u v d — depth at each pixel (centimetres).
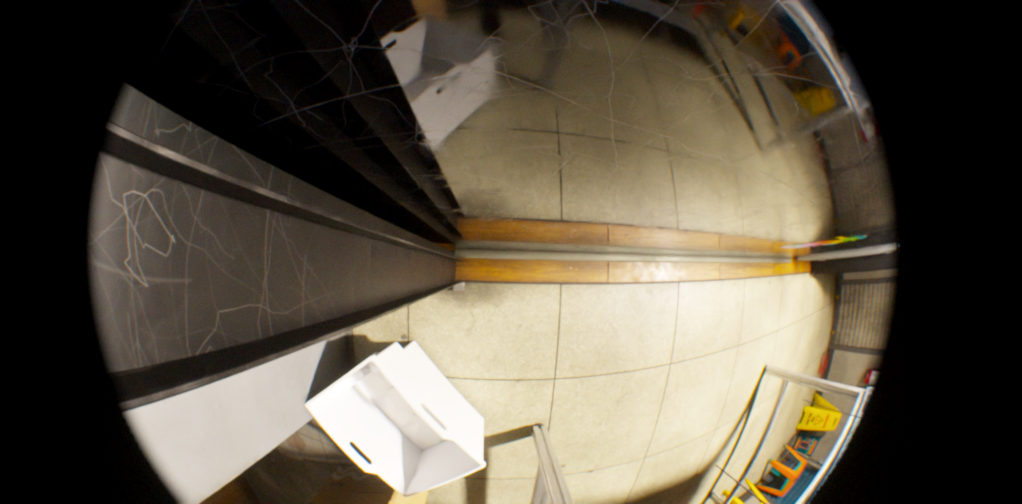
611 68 6.4
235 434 23.5
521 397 81.9
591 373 82.6
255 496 65.4
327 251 16.0
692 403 80.7
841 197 6.6
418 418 79.7
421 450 79.0
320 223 14.8
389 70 6.9
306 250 13.6
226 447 19.1
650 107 8.0
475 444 61.1
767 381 80.1
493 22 5.1
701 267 85.7
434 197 23.5
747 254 71.1
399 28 5.1
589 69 6.7
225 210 6.9
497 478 78.5
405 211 29.6
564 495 42.0
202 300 5.5
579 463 79.0
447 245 74.2
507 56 6.5
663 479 76.7
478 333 83.7
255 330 8.7
